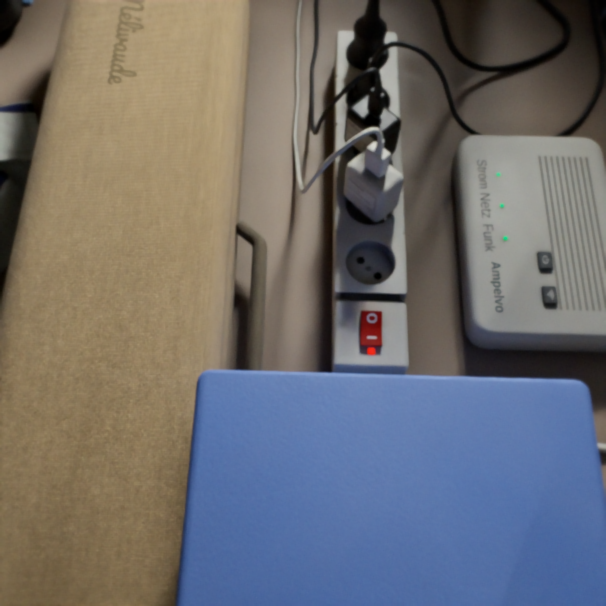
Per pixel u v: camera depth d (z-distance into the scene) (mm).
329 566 264
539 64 660
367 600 259
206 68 522
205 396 292
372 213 523
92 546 378
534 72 656
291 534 269
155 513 386
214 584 261
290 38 672
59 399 413
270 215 588
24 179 597
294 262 569
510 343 518
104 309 438
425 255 573
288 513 272
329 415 289
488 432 286
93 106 505
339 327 506
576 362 534
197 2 550
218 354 449
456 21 683
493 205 554
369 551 266
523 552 267
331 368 523
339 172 559
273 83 648
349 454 282
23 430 405
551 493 276
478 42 672
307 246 575
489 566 265
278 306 552
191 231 463
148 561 375
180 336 431
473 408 291
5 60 658
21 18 681
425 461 281
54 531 381
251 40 671
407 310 552
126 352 426
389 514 272
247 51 622
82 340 429
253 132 624
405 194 598
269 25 679
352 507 273
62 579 371
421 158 614
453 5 692
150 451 400
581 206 555
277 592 260
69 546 378
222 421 287
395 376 297
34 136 615
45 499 388
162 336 430
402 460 281
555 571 264
